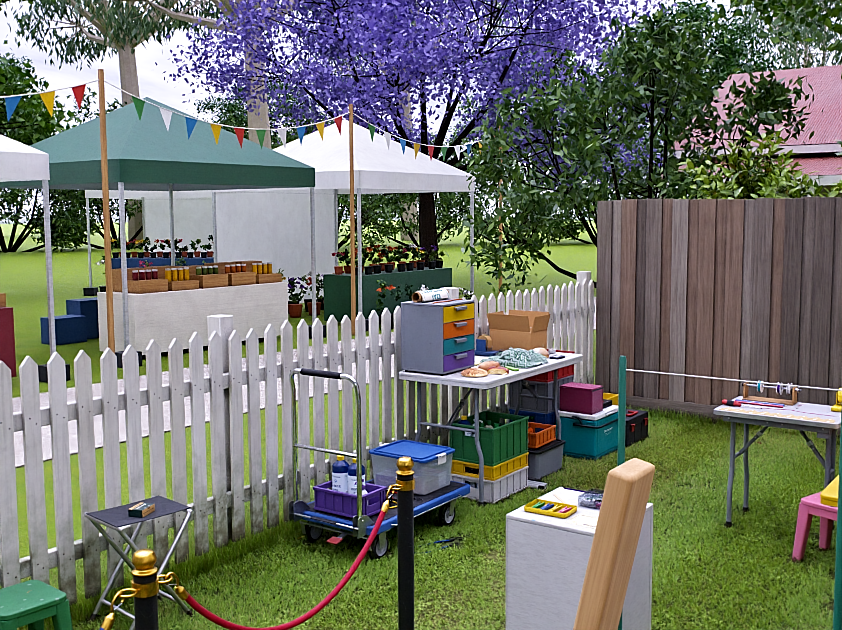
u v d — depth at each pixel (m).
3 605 3.241
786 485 5.614
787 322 6.907
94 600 3.922
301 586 4.111
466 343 5.458
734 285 7.107
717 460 6.156
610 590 0.562
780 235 6.896
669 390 7.472
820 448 6.459
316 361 4.989
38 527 3.710
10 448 3.595
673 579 4.210
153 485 4.159
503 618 3.793
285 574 4.230
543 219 11.297
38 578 3.722
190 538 4.711
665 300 7.442
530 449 5.749
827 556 4.484
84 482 3.870
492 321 6.116
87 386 3.857
